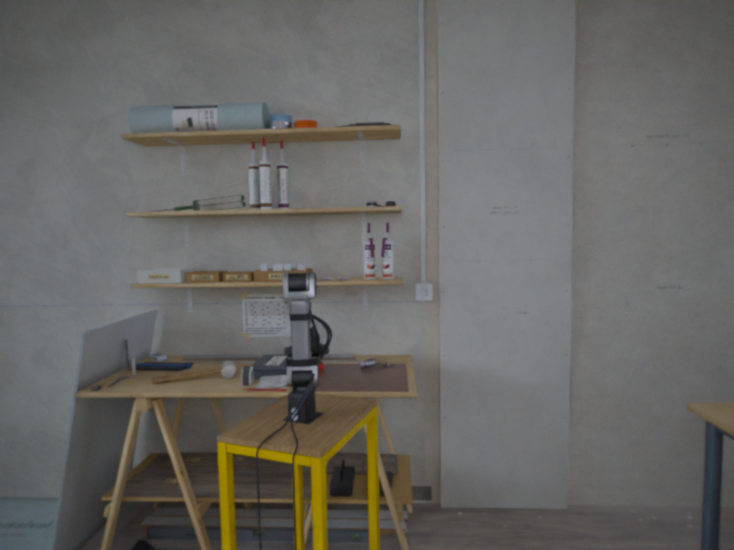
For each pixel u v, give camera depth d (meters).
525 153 2.202
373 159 2.290
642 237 2.249
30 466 2.517
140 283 2.219
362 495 1.931
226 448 1.339
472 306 2.272
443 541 2.104
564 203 2.210
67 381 2.467
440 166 2.228
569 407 2.333
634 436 2.327
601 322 2.292
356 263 2.335
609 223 2.253
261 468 2.149
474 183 2.226
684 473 2.328
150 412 2.456
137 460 2.481
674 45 2.174
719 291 2.250
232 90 2.301
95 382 1.962
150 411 2.455
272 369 1.963
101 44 2.318
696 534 2.121
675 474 2.331
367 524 2.195
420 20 2.216
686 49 2.172
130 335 2.168
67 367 2.461
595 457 2.346
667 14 2.165
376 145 2.284
